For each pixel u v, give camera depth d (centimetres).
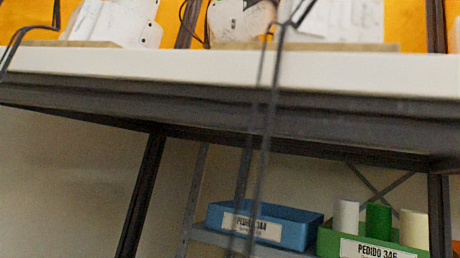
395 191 120.2
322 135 26.0
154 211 115.1
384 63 25.7
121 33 46.8
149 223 112.7
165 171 120.6
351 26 33.1
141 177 90.4
